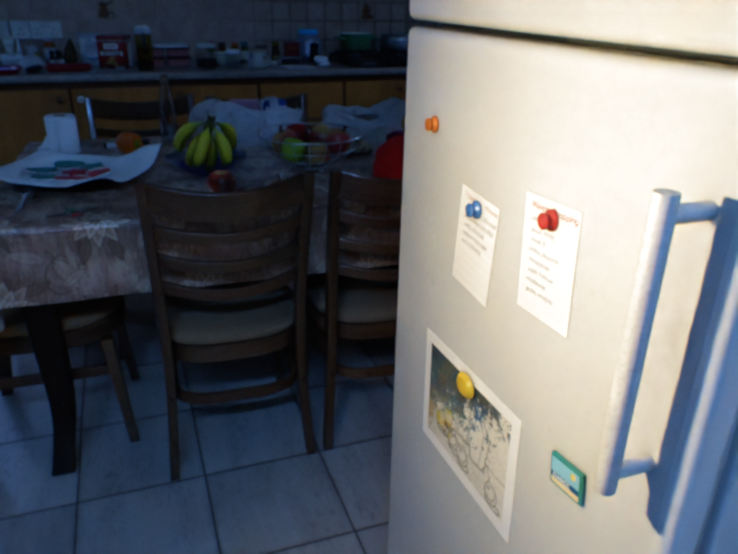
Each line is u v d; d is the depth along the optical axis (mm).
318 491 1855
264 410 2205
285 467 1945
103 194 1801
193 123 1907
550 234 752
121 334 2264
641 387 643
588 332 711
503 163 831
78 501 1801
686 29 540
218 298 1681
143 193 1475
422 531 1273
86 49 3278
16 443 2023
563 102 702
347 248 1750
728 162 517
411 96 1070
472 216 923
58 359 1765
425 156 1048
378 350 2585
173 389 1800
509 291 855
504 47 798
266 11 3732
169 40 3618
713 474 613
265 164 2139
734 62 572
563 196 722
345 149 2059
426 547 1263
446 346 1059
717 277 541
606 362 688
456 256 985
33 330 1709
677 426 604
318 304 1965
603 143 651
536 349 812
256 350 1827
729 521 656
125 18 3503
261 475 1911
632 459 635
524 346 837
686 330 580
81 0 3402
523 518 894
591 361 712
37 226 1558
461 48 895
